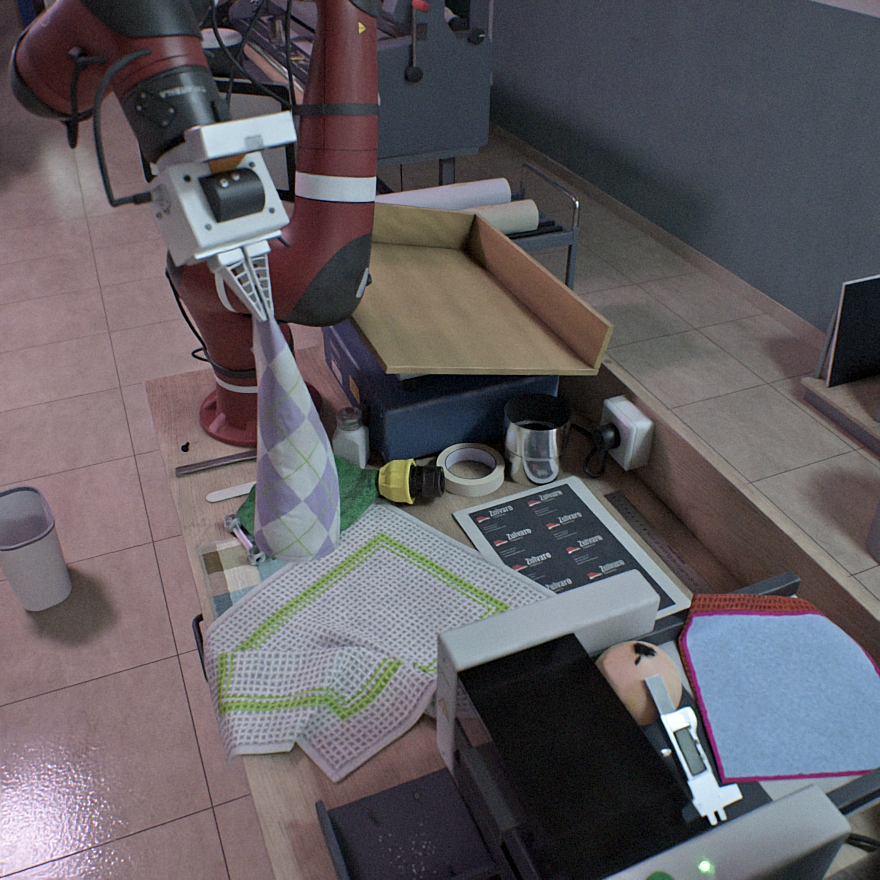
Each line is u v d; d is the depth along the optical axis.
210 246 0.710
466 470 1.344
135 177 4.976
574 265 3.030
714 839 0.652
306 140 1.073
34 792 1.830
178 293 1.269
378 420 1.313
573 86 4.612
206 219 0.704
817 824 0.660
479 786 0.710
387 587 1.135
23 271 3.949
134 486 2.682
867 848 0.845
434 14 2.975
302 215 1.107
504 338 1.312
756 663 0.879
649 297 3.744
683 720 0.771
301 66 3.475
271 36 3.839
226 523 1.215
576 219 2.926
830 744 0.800
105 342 3.411
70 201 4.671
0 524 2.282
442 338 1.258
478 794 0.712
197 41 0.715
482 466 1.352
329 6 1.005
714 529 1.176
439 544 1.205
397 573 1.156
